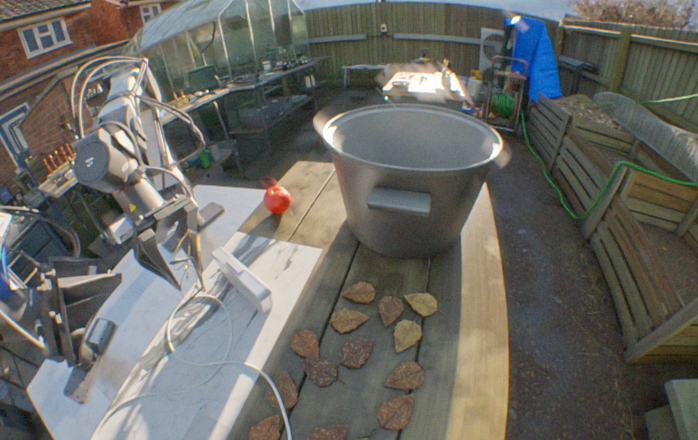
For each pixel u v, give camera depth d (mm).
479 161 420
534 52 2335
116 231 328
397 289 401
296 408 275
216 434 245
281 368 318
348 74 4864
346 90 4861
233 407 275
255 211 596
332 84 5275
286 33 3730
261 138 3153
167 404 270
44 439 570
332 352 332
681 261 743
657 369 593
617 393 618
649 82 1194
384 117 517
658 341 533
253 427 250
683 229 863
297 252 483
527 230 1515
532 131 2527
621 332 826
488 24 3389
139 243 261
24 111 3088
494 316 339
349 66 4531
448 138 491
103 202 1733
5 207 144
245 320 379
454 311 357
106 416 235
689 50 647
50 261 187
